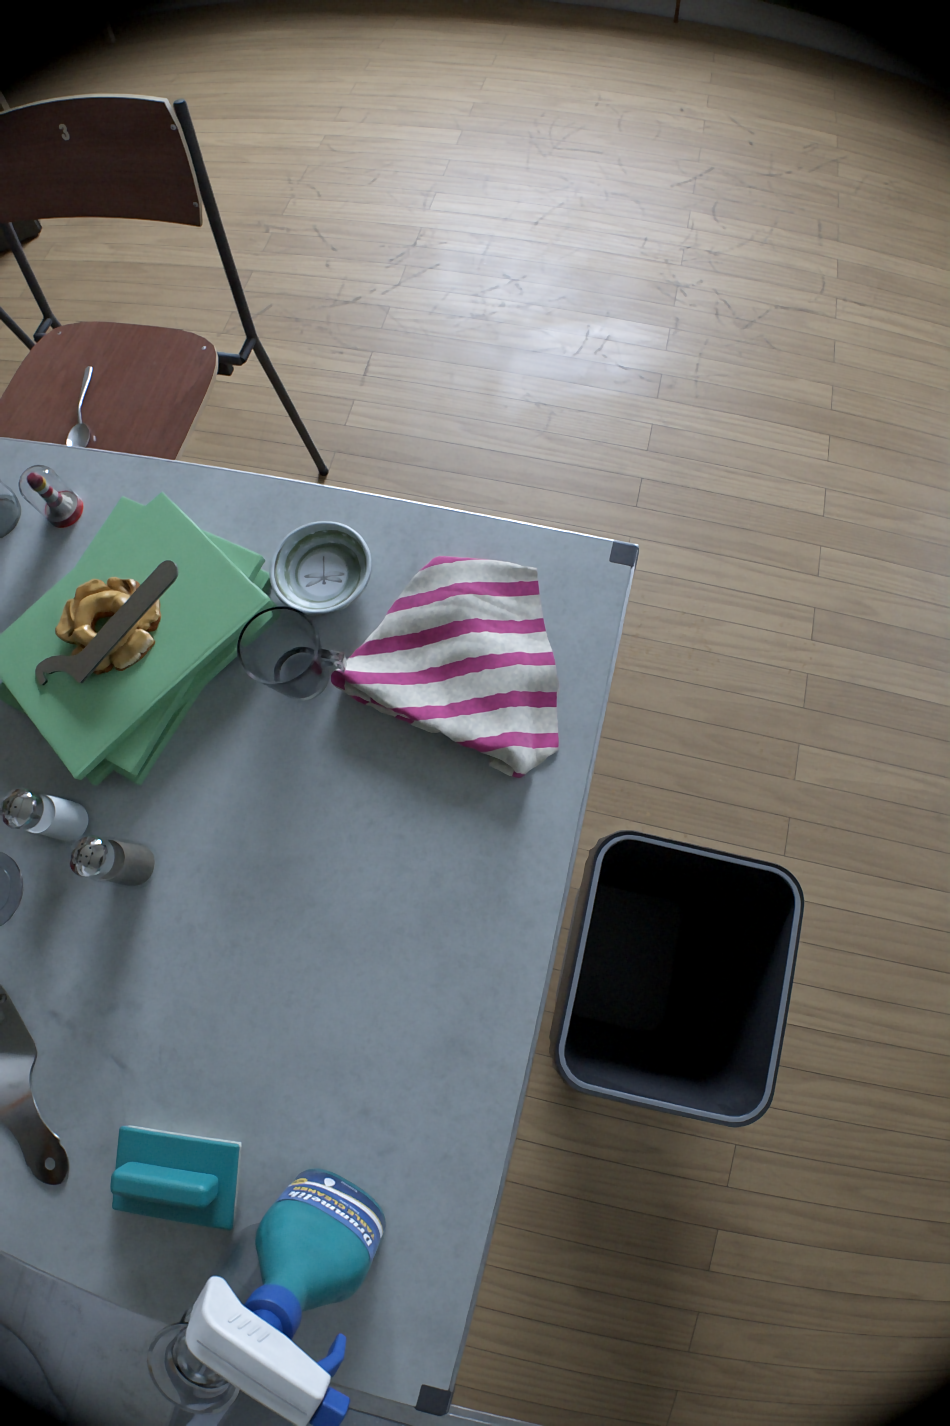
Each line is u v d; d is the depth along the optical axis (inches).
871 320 63.53
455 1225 20.17
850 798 51.76
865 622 55.36
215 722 24.67
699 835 51.58
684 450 60.19
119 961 22.64
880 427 60.19
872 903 49.69
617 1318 43.28
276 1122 21.16
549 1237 44.93
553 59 76.60
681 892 46.50
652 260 66.30
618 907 50.27
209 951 22.62
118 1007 22.25
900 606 55.60
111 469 27.76
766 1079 30.85
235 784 24.05
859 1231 43.86
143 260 69.75
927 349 62.44
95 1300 23.33
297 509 26.79
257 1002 22.14
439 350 64.18
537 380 62.77
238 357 43.71
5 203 37.32
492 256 67.19
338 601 25.19
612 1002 48.61
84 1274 20.01
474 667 23.93
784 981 31.84
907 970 48.32
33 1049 21.86
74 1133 21.22
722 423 60.80
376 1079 21.39
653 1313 43.24
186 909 23.01
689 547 57.71
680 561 57.41
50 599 24.68
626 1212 45.14
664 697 54.45
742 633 55.55
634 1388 41.89
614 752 53.48
